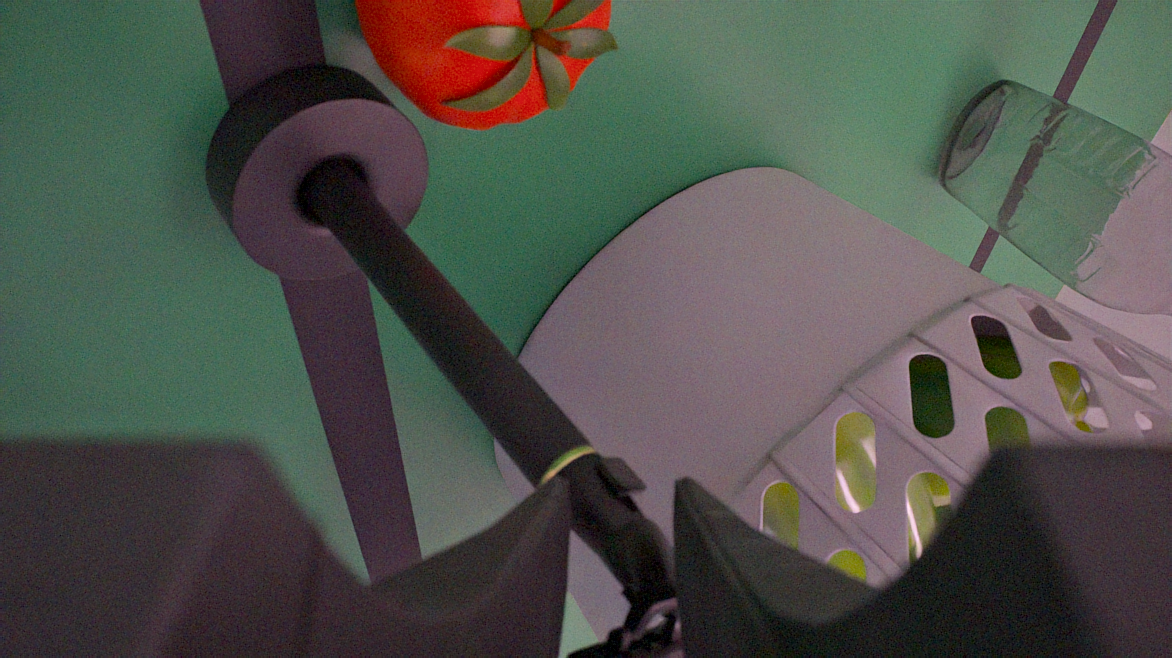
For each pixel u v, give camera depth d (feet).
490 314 0.985
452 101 0.593
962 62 1.292
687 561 0.390
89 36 0.546
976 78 1.355
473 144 0.807
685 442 0.879
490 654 0.238
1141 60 1.772
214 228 0.694
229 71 0.618
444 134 0.778
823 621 0.175
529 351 1.049
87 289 0.658
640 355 0.942
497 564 0.285
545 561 0.354
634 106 0.909
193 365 0.770
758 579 0.266
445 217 0.845
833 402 0.811
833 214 1.030
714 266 0.960
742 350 0.888
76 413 0.724
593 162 0.926
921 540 0.941
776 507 0.843
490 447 1.169
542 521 0.356
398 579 0.267
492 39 0.558
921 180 1.473
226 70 0.616
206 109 0.626
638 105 0.912
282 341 0.817
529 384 0.535
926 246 1.037
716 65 0.948
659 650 0.441
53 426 0.718
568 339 1.008
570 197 0.940
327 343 0.855
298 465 0.947
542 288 1.014
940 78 1.282
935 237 1.683
